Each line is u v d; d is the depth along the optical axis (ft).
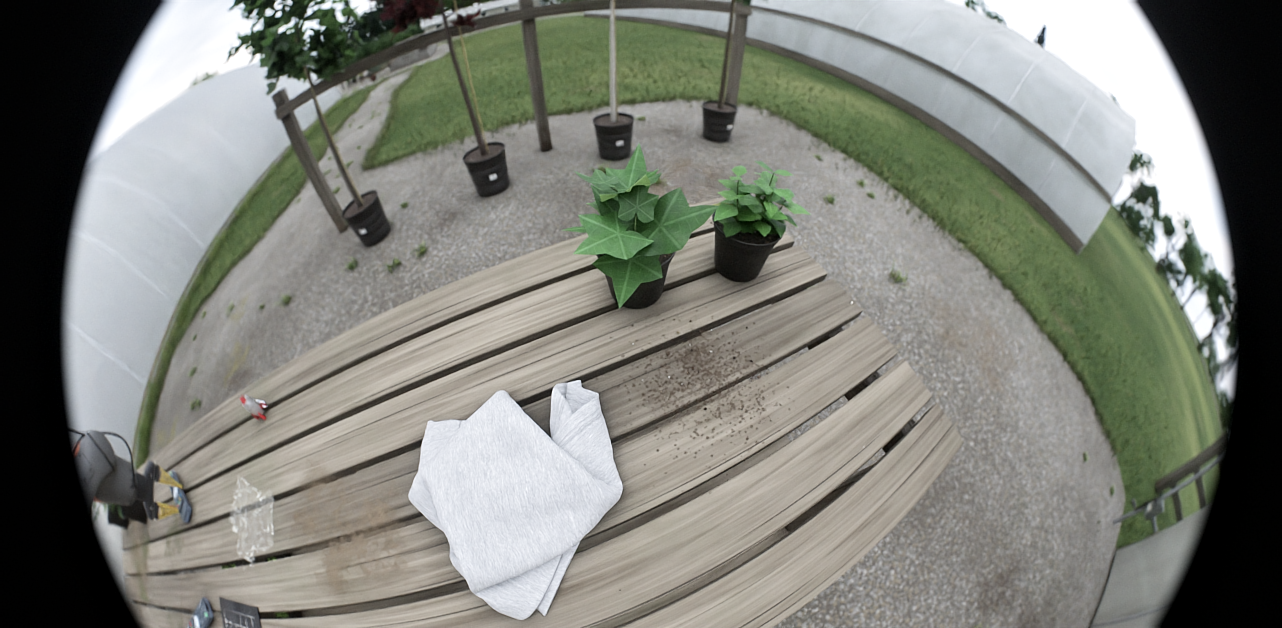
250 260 6.372
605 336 1.665
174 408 3.016
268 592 0.672
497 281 1.877
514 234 6.093
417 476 1.075
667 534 1.151
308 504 1.033
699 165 7.703
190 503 0.705
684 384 1.522
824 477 1.262
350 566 0.918
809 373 1.556
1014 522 2.795
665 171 7.468
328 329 4.755
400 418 1.366
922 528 3.082
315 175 5.146
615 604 0.990
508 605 0.893
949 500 3.235
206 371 3.875
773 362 1.620
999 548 2.636
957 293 5.542
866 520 1.136
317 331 4.722
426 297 1.809
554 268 1.935
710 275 1.918
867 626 2.477
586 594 1.008
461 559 0.886
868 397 1.474
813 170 7.986
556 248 2.038
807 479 1.261
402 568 0.971
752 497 1.229
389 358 1.556
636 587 1.031
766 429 1.397
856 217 6.784
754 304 1.804
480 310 1.801
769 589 1.011
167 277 4.125
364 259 5.859
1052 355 4.594
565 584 1.025
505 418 1.301
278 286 5.514
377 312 4.991
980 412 3.961
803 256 2.045
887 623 2.446
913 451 1.296
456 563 0.945
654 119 9.570
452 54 4.399
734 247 1.669
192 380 3.636
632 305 1.730
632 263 1.409
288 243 6.608
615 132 7.097
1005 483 3.199
